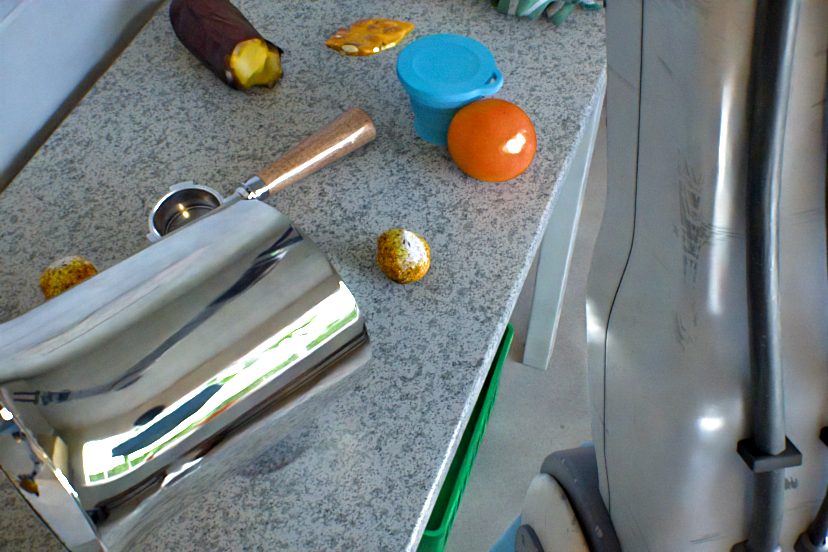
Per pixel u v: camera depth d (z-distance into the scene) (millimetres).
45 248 900
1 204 931
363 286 877
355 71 1045
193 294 655
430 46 948
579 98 1023
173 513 664
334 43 1062
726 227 232
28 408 585
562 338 1908
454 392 813
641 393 261
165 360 631
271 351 665
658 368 253
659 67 239
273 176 913
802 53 216
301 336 677
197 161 966
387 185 949
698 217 232
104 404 609
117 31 1083
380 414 800
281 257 684
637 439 269
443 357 833
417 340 843
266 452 779
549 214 949
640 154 259
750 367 242
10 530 739
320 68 1048
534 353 1831
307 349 681
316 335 684
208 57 1007
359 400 808
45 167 960
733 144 223
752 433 246
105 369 617
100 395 610
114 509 607
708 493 254
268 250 684
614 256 282
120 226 916
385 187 947
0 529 740
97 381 613
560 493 334
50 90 1003
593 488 322
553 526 327
